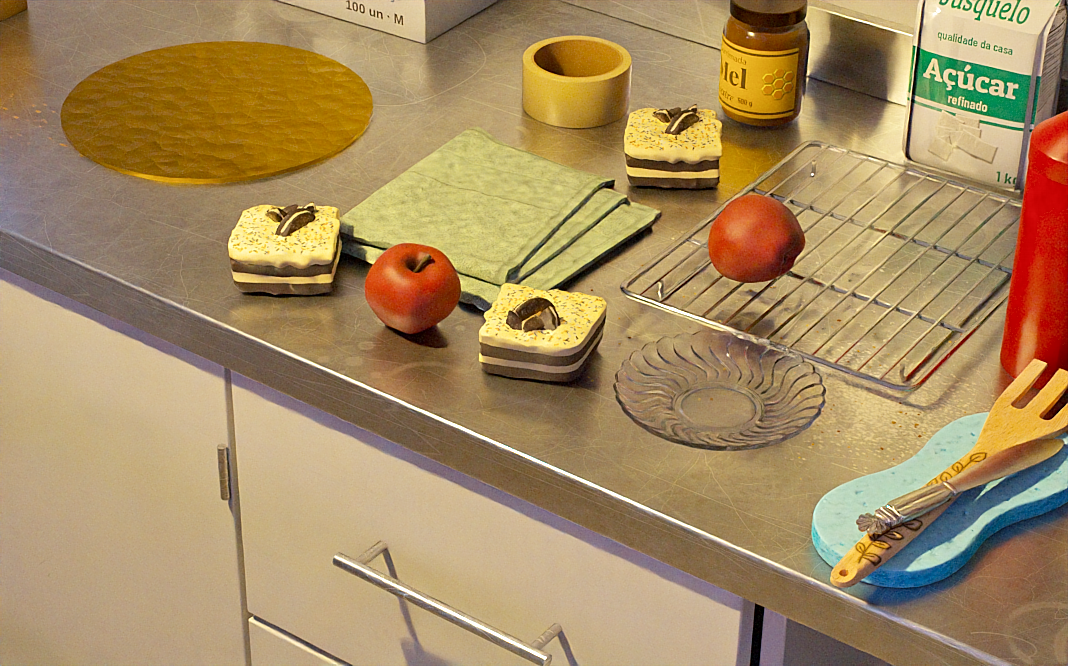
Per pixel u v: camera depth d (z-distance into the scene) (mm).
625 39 2114
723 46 1940
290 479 1729
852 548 1414
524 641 1644
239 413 1731
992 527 1468
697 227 1774
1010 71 1815
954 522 1459
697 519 1484
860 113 1988
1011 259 1775
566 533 1565
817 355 1654
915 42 1853
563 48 2009
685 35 2112
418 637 1718
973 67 1829
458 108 1989
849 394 1611
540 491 1549
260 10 2162
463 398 1602
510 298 1642
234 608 1851
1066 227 1544
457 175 1850
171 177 1868
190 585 1875
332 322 1687
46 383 1873
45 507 1958
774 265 1664
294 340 1665
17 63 2059
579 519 1537
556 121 1959
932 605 1411
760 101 1935
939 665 1396
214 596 1861
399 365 1638
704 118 1881
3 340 1884
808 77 2049
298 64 2053
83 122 1951
